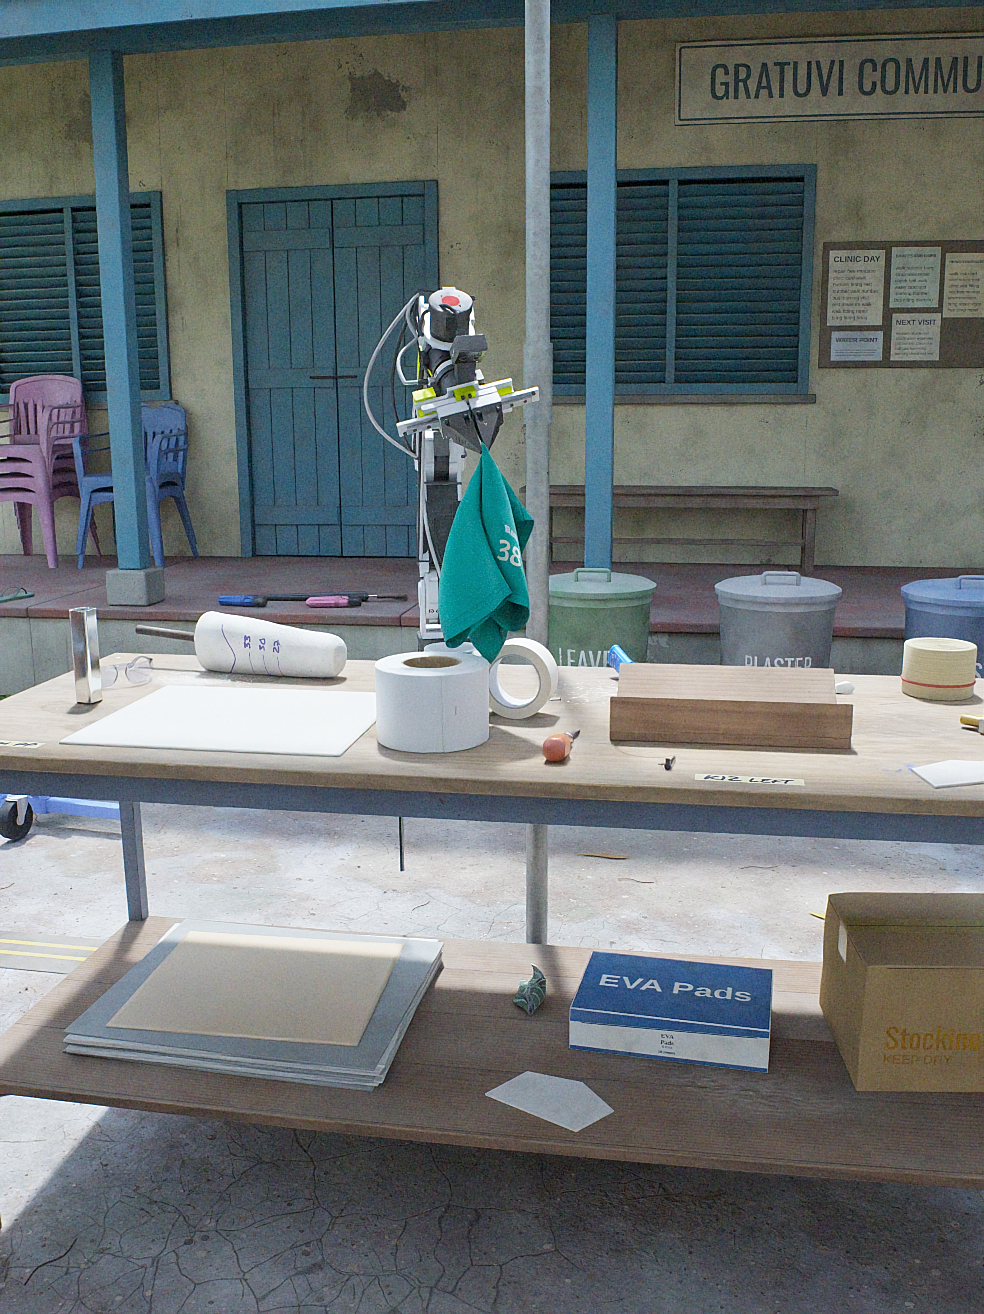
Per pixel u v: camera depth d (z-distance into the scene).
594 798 1.379
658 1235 1.741
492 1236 1.743
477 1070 1.698
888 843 3.365
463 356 1.548
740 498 6.059
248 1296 1.617
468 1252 1.708
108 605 5.148
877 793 1.330
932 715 1.676
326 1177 1.885
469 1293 1.624
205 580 5.930
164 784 1.517
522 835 3.458
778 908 2.925
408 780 1.415
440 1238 1.739
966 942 1.654
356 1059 1.660
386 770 1.432
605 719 1.668
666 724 1.540
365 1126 1.565
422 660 1.593
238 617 1.965
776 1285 1.631
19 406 6.854
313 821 3.588
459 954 2.072
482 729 1.540
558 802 1.430
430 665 1.597
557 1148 1.522
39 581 5.951
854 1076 1.642
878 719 1.656
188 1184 1.864
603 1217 1.783
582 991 1.790
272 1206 1.812
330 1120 1.574
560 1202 1.820
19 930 2.810
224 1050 1.683
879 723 1.635
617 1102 1.614
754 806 1.349
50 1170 1.895
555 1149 1.523
